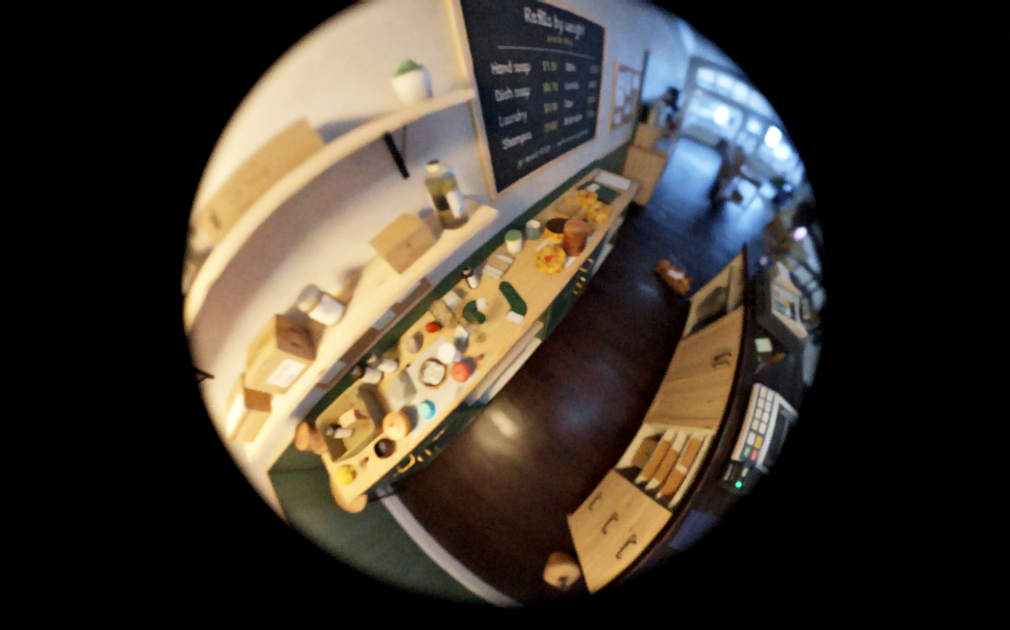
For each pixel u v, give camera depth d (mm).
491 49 391
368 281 520
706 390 713
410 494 1042
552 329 1570
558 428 1270
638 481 695
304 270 410
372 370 698
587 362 1517
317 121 254
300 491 471
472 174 697
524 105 633
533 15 348
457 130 538
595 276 1964
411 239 482
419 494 1046
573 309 1800
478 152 653
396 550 549
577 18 426
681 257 1938
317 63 164
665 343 1467
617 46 711
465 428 1347
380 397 710
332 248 453
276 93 142
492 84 488
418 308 858
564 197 1229
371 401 656
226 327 244
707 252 1919
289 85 153
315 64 162
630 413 1229
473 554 735
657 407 1069
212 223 107
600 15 461
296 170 184
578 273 1096
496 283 962
